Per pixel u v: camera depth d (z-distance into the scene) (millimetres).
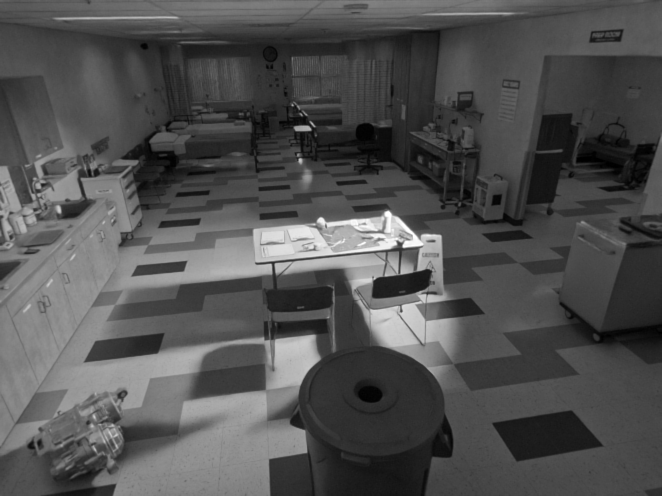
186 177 8858
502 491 2416
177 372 3390
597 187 7586
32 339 3104
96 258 4368
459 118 7370
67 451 2507
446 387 3172
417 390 1995
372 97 10536
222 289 4578
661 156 3703
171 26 5202
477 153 6765
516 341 3651
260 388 3206
